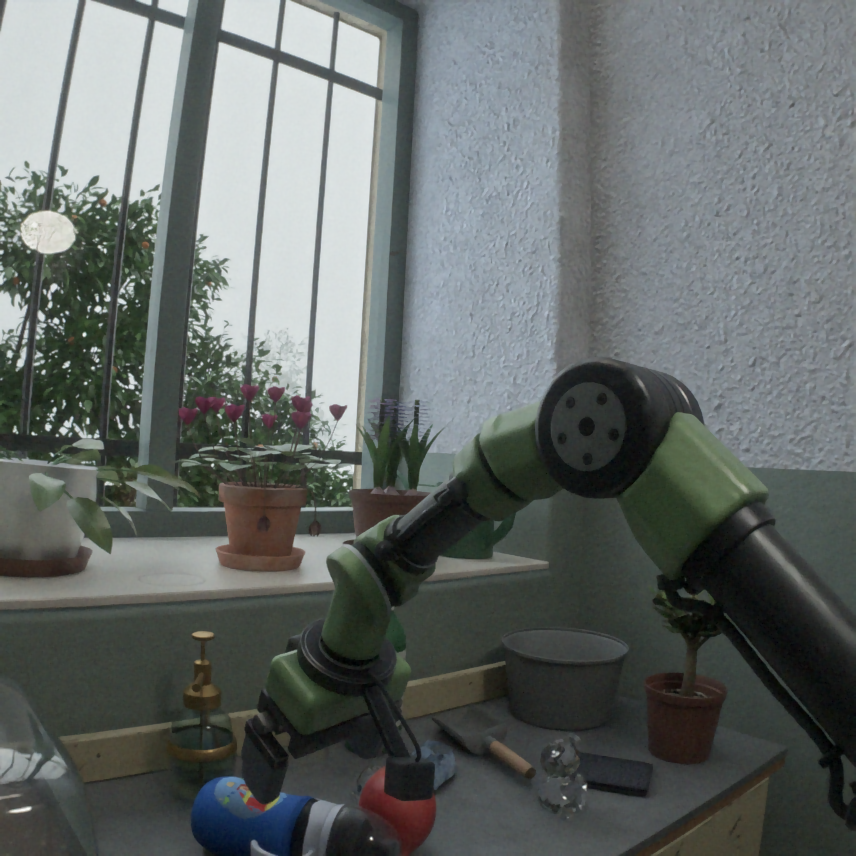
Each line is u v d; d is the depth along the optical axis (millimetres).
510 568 1074
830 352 864
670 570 291
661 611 845
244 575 882
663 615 836
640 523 296
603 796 699
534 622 1107
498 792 709
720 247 1002
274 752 456
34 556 769
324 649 491
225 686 785
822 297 875
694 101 1042
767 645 259
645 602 1069
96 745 663
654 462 292
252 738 471
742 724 918
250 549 930
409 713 913
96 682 694
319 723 451
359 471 1583
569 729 887
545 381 1165
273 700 470
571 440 320
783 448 910
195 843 571
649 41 1112
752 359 955
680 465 287
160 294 1171
